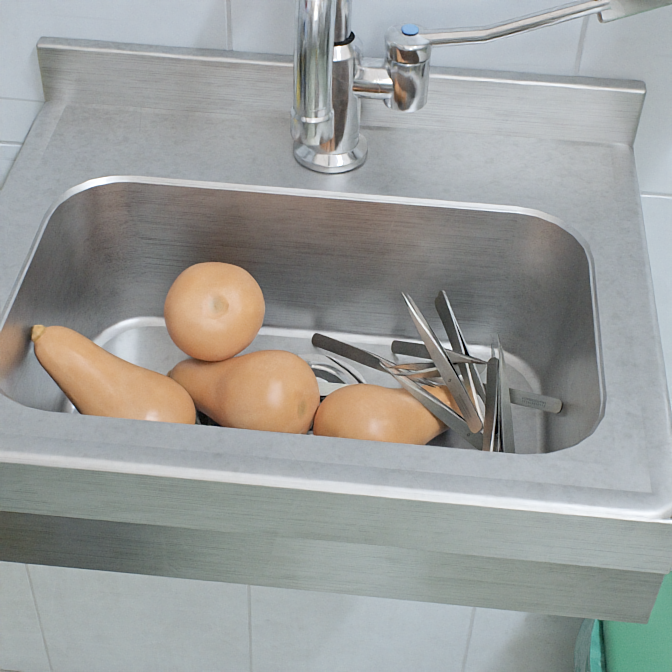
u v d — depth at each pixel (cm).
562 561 67.6
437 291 88.4
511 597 70.7
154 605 139.1
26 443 66.7
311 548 69.3
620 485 65.9
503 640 137.2
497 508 65.0
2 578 138.3
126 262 89.0
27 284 78.0
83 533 70.4
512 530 66.1
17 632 145.8
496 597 70.8
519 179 86.0
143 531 69.7
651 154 91.4
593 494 65.2
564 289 84.0
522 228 84.3
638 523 64.7
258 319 81.0
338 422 77.6
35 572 136.9
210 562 71.2
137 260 89.0
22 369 77.4
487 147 88.7
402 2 84.8
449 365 82.4
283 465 66.1
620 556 66.7
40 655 148.9
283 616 138.2
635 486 65.9
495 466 66.7
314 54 65.4
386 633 138.5
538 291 86.4
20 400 77.1
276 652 143.5
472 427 80.5
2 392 69.9
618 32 84.8
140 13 87.4
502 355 83.4
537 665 140.0
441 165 86.9
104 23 88.2
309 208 85.0
